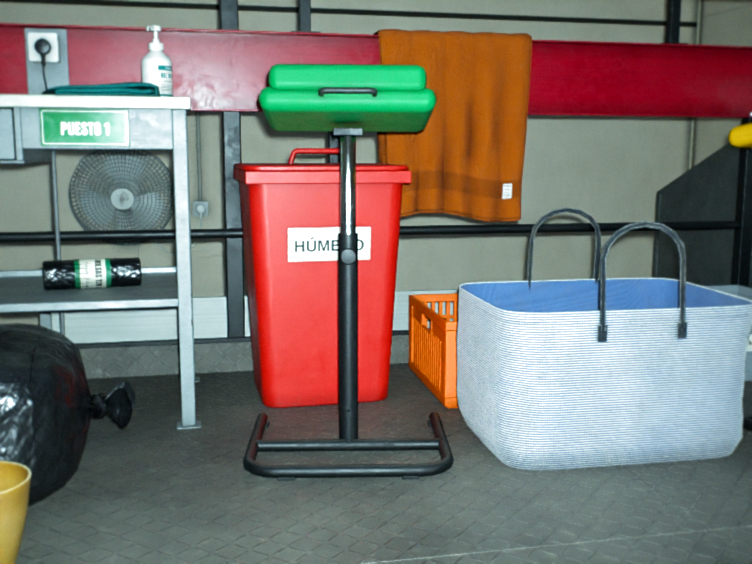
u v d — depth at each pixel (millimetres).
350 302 1795
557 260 4487
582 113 2546
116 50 2294
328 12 4064
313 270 2085
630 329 1710
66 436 1524
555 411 1703
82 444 1611
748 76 2687
